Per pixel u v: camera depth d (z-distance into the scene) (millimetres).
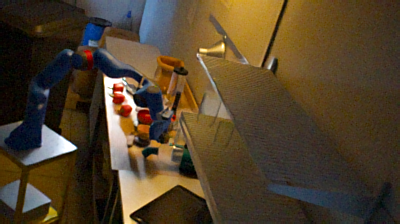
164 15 5312
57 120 4343
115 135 3076
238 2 3223
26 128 2937
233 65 2450
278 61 2529
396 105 1643
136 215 2395
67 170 3155
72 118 4955
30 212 3125
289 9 2506
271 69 2562
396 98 1648
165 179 2759
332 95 2012
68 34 3860
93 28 6203
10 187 3247
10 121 4024
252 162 2280
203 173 2103
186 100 3869
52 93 4074
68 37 3879
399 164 1585
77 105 5230
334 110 1981
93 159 4122
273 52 2603
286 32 2496
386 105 1690
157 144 3125
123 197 2505
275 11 2661
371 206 1647
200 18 3995
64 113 4999
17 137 2909
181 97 3767
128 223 2337
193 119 2519
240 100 2063
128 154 2921
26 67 3689
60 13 3868
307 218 1992
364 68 1840
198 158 2197
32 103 2816
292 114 2287
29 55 3634
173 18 4892
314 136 1952
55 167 4144
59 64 2812
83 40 6609
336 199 1612
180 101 3773
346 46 1974
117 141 3018
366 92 1805
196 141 2438
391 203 1591
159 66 3739
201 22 3950
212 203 2002
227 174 2240
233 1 3317
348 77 1927
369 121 1763
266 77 2418
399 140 1603
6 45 3685
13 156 2847
